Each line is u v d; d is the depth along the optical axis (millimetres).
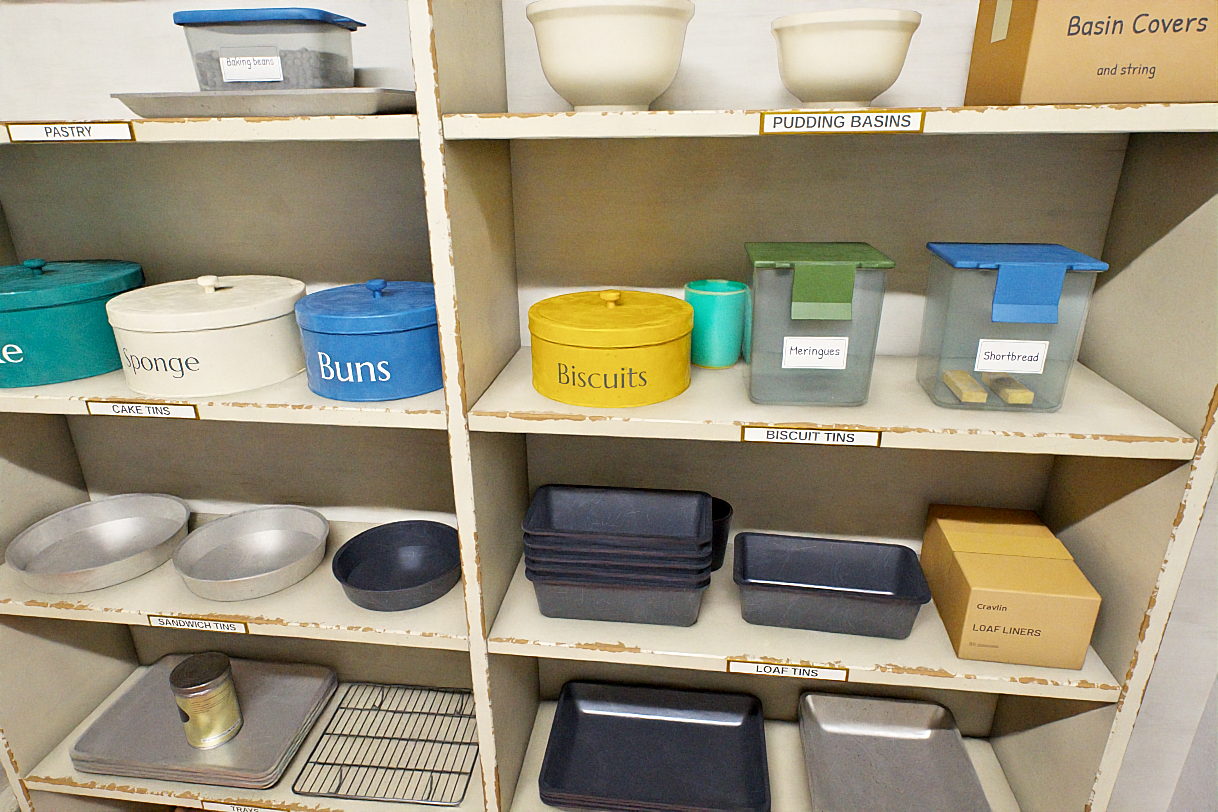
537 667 1230
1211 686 1093
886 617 881
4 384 891
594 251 977
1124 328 841
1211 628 1059
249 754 1127
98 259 1061
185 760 1118
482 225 833
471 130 691
